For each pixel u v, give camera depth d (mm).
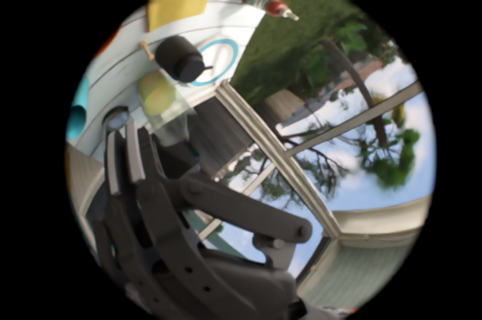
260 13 234
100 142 202
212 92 789
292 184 845
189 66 191
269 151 838
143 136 50
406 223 321
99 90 99
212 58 343
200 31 213
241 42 364
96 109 123
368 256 510
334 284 531
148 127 562
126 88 192
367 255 530
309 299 532
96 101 109
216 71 428
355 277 428
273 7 139
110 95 149
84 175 265
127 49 95
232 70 525
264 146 833
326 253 821
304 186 840
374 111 291
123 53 94
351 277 464
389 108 228
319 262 777
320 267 731
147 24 77
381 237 459
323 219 872
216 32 251
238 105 798
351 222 1040
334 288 485
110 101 165
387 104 228
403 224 357
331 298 390
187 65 184
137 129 50
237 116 813
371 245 548
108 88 127
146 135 51
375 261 389
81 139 99
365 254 560
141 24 63
